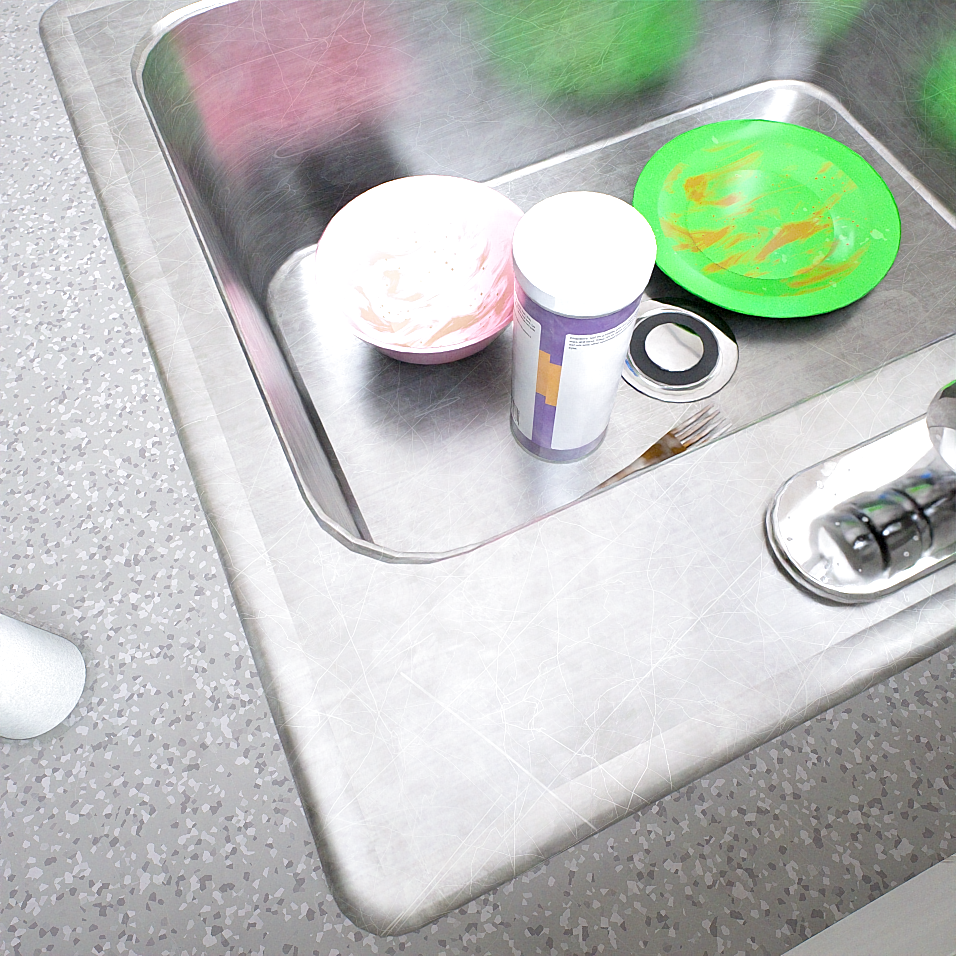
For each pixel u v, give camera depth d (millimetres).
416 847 249
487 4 515
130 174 383
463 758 260
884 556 280
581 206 392
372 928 239
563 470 521
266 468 310
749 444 311
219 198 513
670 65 625
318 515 303
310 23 475
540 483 517
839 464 297
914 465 296
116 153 390
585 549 292
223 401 324
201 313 345
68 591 291
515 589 286
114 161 386
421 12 500
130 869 250
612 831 252
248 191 540
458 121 579
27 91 415
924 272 590
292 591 287
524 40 549
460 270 579
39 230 371
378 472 523
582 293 366
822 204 611
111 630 284
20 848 253
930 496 290
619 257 377
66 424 324
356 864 245
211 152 497
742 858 248
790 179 624
